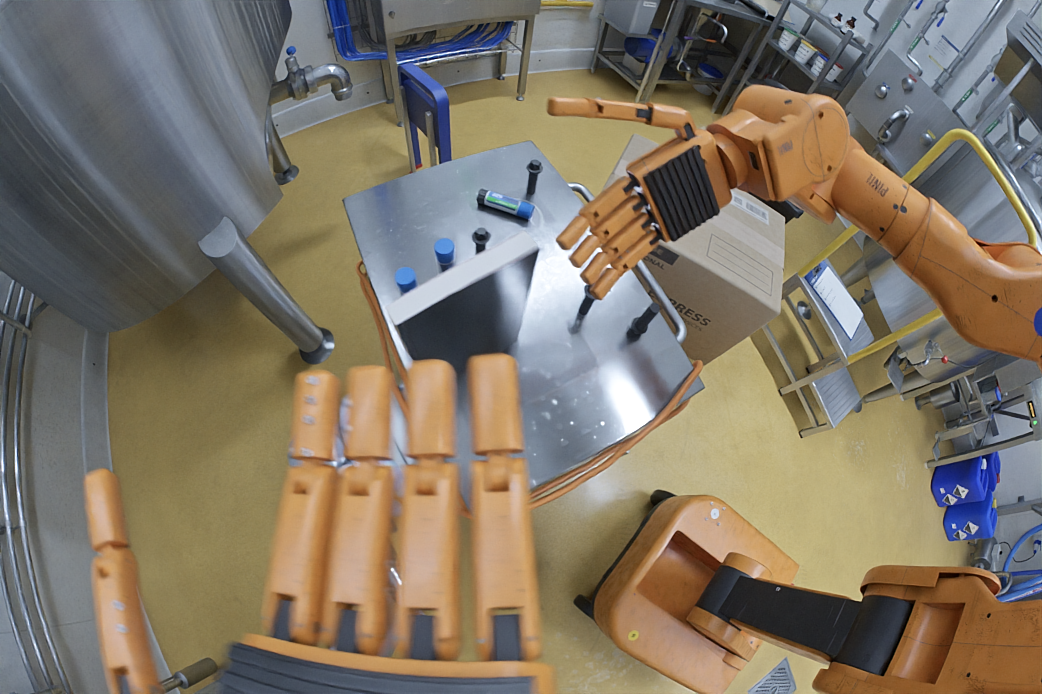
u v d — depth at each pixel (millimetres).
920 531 1300
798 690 1005
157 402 1206
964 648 133
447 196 600
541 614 1127
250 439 1222
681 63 1920
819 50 1341
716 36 2176
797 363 1568
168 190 528
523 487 97
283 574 80
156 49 308
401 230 568
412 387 109
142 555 967
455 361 440
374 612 77
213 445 1190
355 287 1479
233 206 718
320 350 1358
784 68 1776
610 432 489
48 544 544
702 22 1669
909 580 282
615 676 1053
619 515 1270
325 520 96
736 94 1976
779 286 1054
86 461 911
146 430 1155
